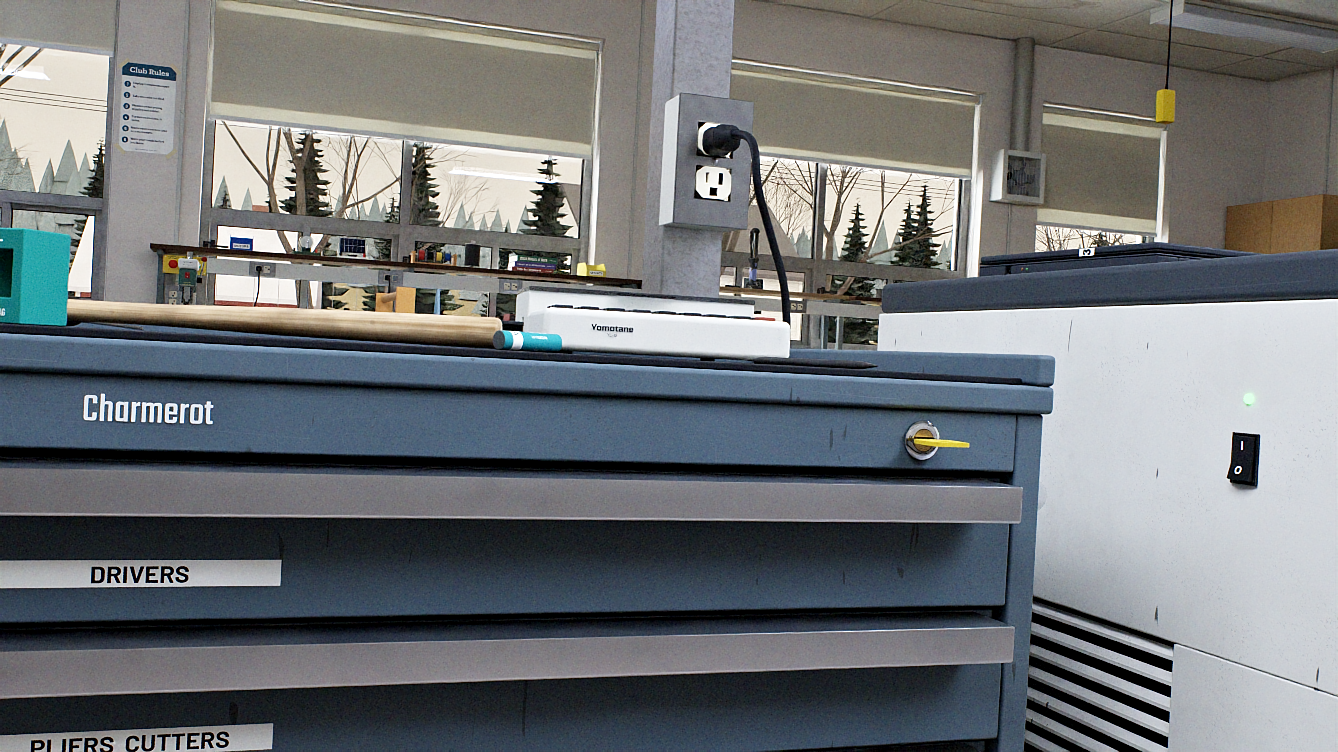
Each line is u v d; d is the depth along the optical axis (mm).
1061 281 895
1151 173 8000
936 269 7545
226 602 566
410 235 6508
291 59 6243
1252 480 716
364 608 587
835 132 7248
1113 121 7861
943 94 7433
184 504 533
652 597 634
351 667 558
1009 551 708
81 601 547
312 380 575
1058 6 6780
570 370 615
